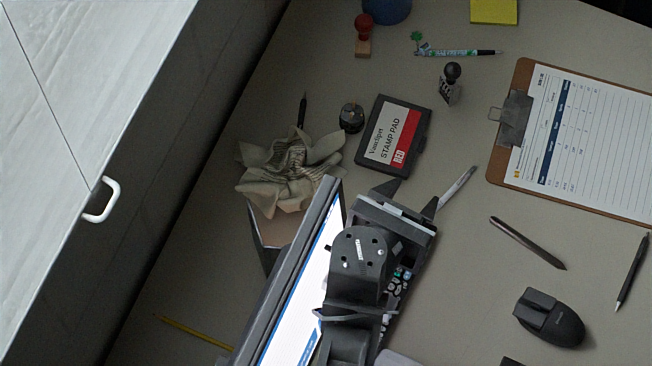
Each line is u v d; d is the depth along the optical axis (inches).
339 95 73.28
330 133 72.26
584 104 72.90
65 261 56.07
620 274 68.67
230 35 68.12
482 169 71.32
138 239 66.07
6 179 42.57
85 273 59.52
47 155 45.73
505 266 68.89
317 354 66.84
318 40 74.82
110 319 66.58
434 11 75.66
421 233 53.47
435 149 71.84
